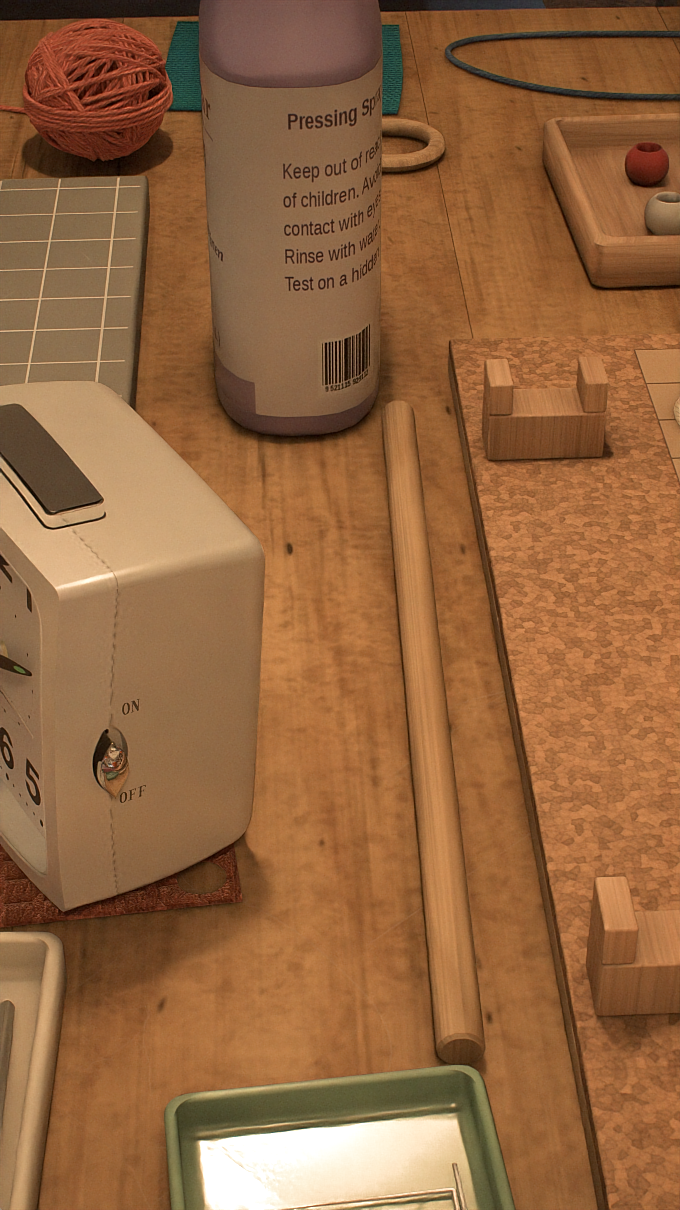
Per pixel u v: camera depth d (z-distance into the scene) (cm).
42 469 48.5
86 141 88.2
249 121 64.0
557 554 62.8
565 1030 48.9
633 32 103.4
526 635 59.4
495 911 52.3
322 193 65.5
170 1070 48.0
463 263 82.7
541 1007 49.6
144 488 49.3
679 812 53.0
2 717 53.4
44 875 51.4
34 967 49.8
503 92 97.7
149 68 87.6
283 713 59.0
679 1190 43.2
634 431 68.8
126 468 50.0
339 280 67.6
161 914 52.3
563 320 78.6
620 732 55.7
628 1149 44.1
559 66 100.4
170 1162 44.0
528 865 53.7
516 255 83.2
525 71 99.9
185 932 51.7
